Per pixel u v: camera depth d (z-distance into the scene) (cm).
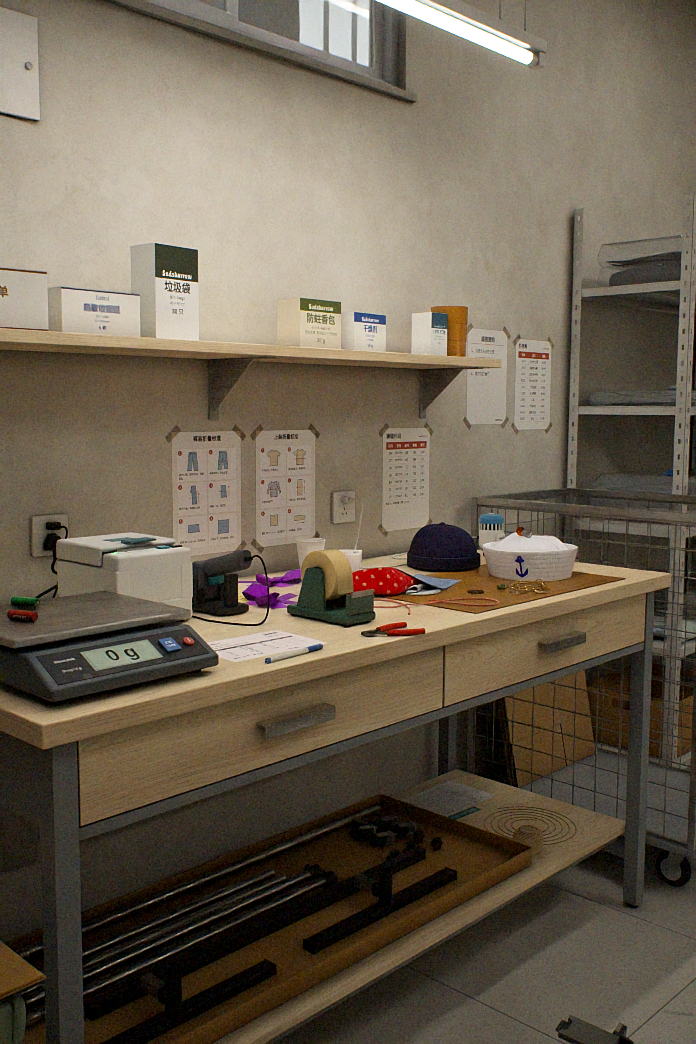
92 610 169.1
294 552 272.6
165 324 216.9
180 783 159.3
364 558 292.6
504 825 273.8
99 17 218.9
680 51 401.6
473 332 320.6
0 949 141.9
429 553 267.1
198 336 224.2
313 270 269.5
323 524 279.6
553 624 233.3
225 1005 190.3
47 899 146.3
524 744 325.5
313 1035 218.5
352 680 186.0
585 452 374.0
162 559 198.2
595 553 384.7
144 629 165.1
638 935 260.6
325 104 268.0
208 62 240.2
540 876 245.4
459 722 331.4
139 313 210.3
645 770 271.1
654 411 338.7
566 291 356.8
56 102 213.3
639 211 388.4
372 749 301.6
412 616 210.1
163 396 238.4
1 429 210.2
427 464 309.4
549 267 348.1
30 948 205.7
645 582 256.6
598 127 363.3
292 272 264.3
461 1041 216.7
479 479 329.0
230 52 244.6
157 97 230.9
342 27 280.0
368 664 184.0
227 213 247.7
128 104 225.7
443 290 308.6
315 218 268.6
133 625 162.4
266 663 171.1
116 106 223.6
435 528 271.5
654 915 270.9
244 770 168.7
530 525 352.0
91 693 147.9
